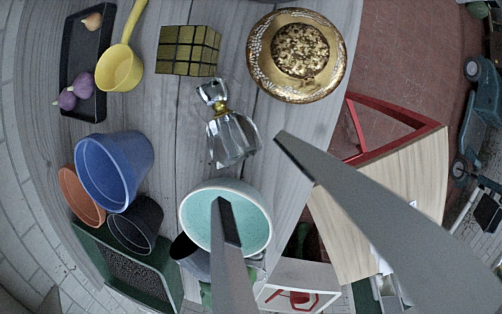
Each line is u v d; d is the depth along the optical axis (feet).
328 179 0.181
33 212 0.818
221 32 0.670
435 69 2.323
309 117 0.776
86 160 0.786
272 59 0.512
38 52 0.519
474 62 1.483
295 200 0.973
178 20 0.661
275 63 0.510
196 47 0.545
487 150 2.200
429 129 0.849
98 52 0.676
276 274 2.950
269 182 0.951
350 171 0.165
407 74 2.622
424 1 1.611
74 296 1.187
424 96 2.691
